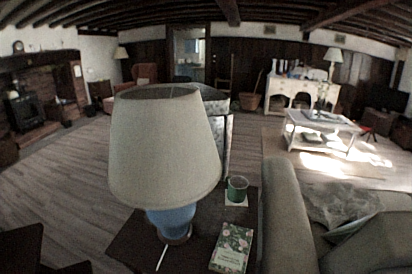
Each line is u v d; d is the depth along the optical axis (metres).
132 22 3.270
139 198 0.317
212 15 3.151
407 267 0.197
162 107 0.288
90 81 3.549
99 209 1.375
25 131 2.602
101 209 1.377
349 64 3.110
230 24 3.265
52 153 2.195
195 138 0.331
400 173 1.669
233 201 0.703
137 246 0.524
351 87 3.310
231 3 1.922
